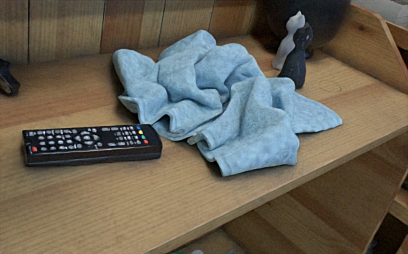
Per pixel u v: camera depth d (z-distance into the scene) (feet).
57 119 1.962
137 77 2.311
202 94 2.140
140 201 1.631
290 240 4.104
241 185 1.834
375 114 2.686
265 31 3.562
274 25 3.082
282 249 4.200
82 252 1.385
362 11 3.167
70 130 1.792
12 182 1.579
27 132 1.724
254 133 2.015
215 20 3.116
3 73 2.007
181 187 1.745
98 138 1.787
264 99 2.090
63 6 2.309
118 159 1.782
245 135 2.040
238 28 3.323
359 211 3.519
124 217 1.547
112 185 1.673
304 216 3.928
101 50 2.605
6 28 2.170
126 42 2.696
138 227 1.521
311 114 2.440
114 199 1.612
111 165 1.771
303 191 3.879
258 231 4.381
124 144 1.782
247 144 1.851
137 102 1.958
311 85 2.859
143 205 1.617
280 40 3.203
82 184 1.644
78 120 1.989
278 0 2.998
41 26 2.284
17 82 2.040
